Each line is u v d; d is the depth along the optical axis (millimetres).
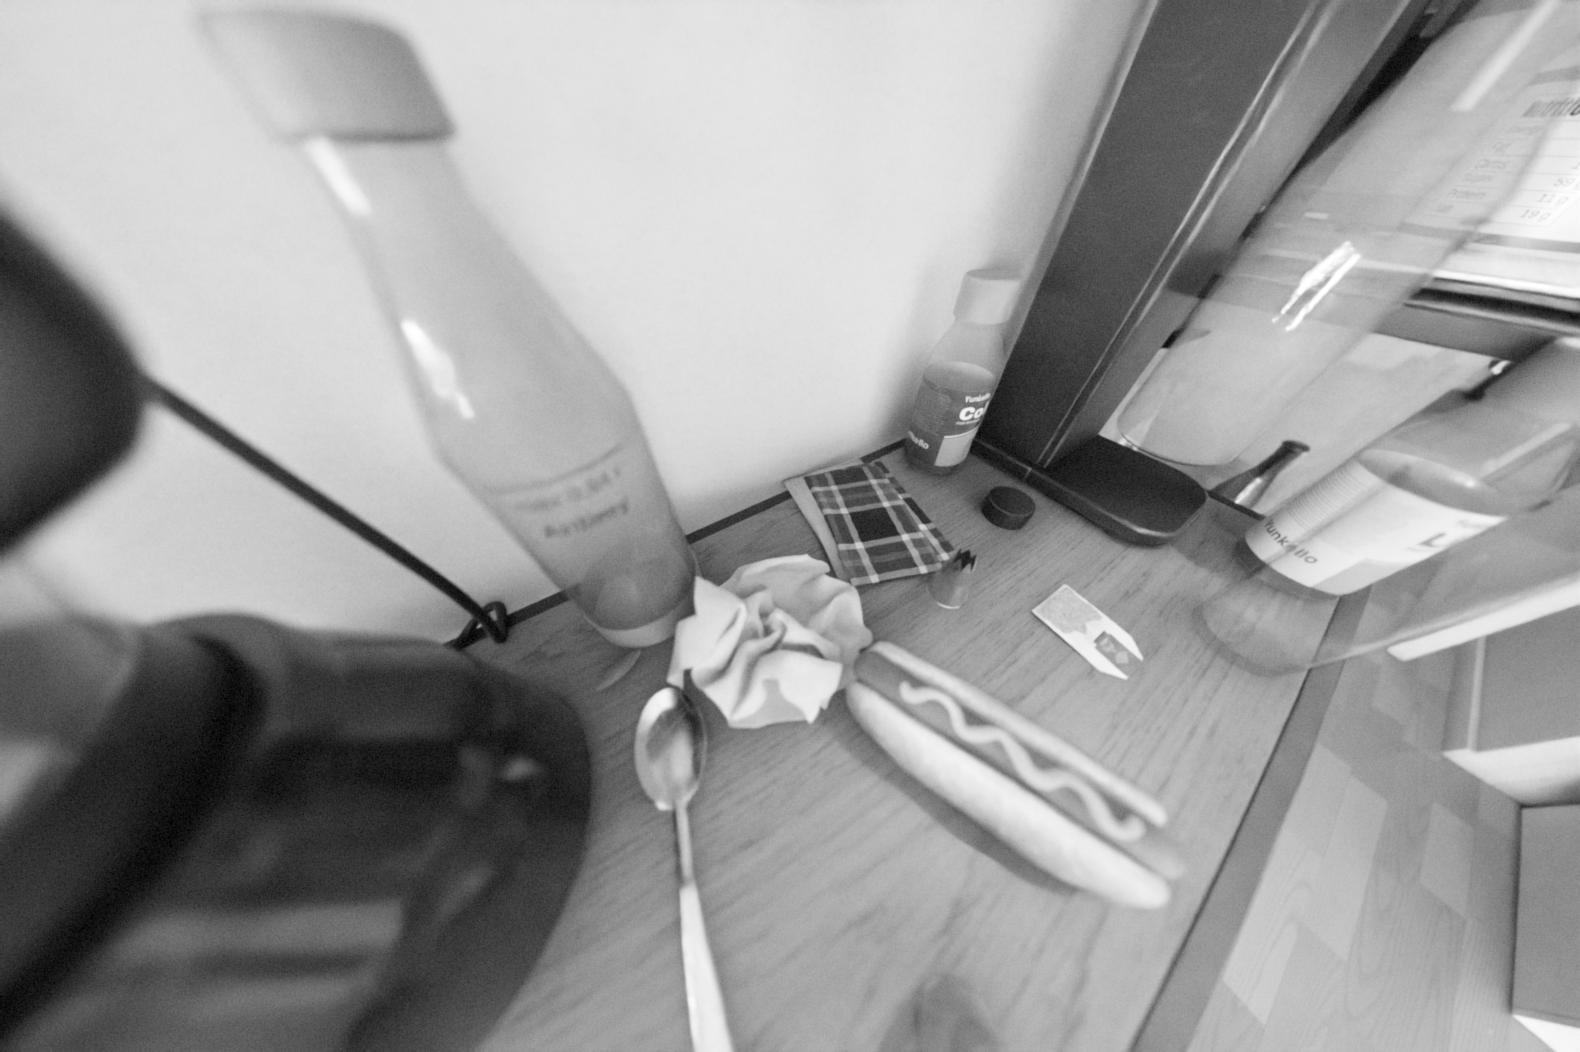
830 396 341
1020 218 335
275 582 190
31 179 97
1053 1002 135
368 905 86
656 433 264
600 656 242
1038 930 149
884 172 238
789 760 197
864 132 216
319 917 79
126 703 69
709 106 172
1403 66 609
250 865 72
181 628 101
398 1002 90
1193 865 161
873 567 286
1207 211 199
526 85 138
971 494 352
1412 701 927
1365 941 635
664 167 176
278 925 74
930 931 150
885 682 182
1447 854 712
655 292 208
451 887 103
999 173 290
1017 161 293
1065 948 145
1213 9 170
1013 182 304
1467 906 657
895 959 145
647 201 181
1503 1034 548
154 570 161
